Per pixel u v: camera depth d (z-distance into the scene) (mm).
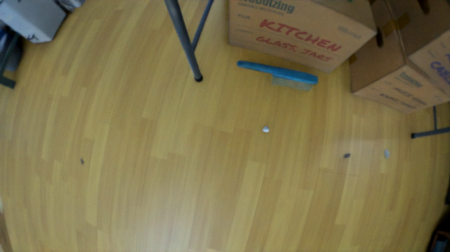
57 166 545
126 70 613
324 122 586
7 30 542
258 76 611
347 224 523
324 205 538
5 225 425
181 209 536
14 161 533
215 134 577
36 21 466
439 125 592
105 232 509
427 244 458
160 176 553
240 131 579
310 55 548
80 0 661
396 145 573
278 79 581
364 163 562
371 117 592
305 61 594
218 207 539
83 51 634
